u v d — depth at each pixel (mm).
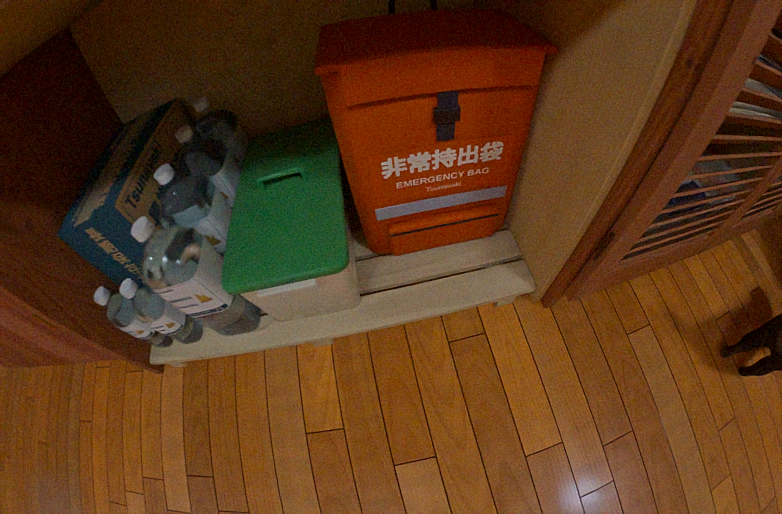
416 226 540
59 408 401
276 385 526
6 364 349
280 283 404
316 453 460
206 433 458
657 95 228
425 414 507
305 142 561
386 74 310
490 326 596
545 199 484
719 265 657
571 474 431
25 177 209
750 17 111
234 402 500
